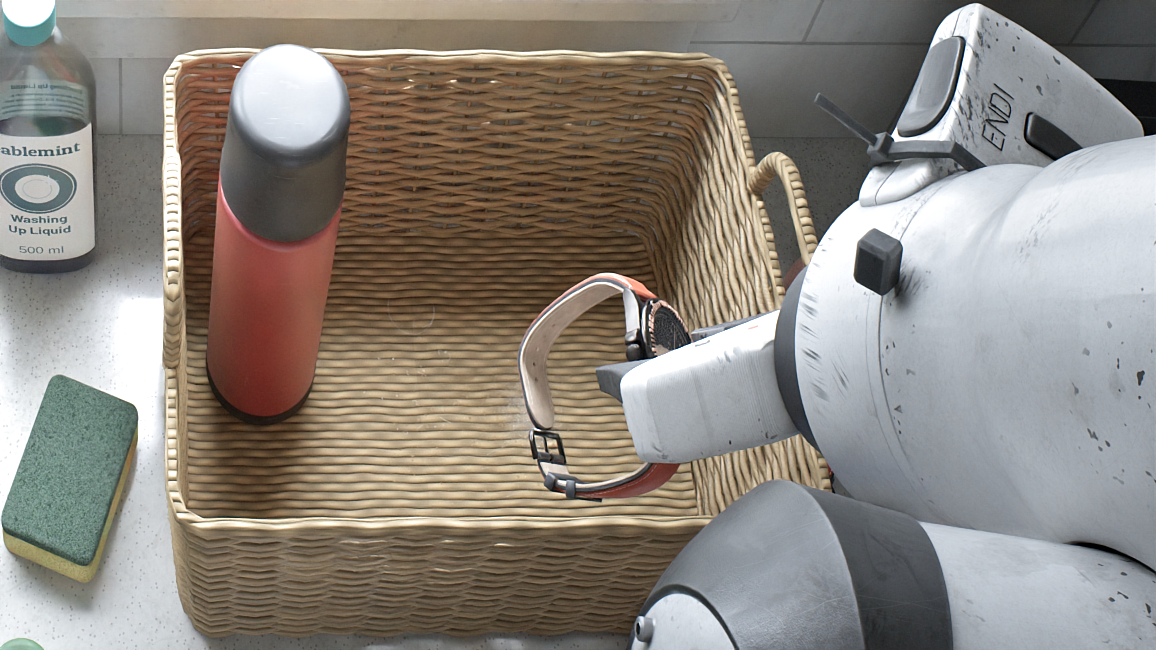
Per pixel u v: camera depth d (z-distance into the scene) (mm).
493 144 1173
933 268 412
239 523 834
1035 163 453
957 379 395
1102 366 341
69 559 967
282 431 1039
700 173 1039
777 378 505
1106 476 346
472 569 893
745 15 1084
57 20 1065
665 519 845
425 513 1013
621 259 1117
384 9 1034
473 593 922
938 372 403
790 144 1183
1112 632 330
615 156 1068
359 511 1012
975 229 405
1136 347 333
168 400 872
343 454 1032
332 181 866
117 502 1010
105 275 1104
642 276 1111
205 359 1065
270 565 879
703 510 1021
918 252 419
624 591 921
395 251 1114
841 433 447
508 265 1111
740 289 973
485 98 1027
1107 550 389
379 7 1033
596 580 907
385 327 1082
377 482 1023
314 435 1038
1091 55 1123
